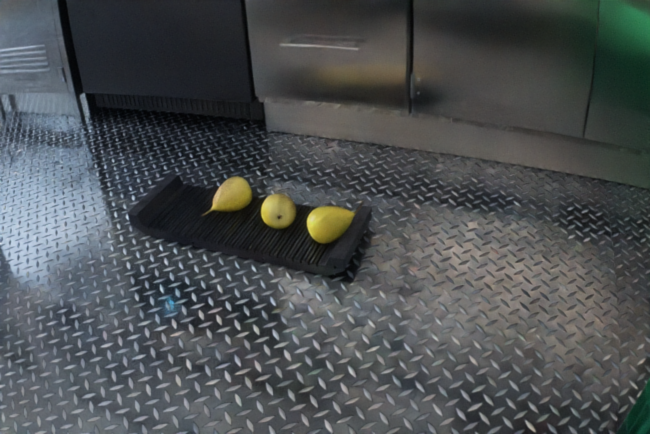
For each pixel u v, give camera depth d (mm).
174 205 1197
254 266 1054
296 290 994
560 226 1098
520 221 1121
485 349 850
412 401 781
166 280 1032
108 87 1572
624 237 1051
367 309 944
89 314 961
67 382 826
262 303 971
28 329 928
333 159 1371
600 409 719
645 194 1177
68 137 1599
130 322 942
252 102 1433
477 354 843
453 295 958
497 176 1270
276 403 793
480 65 1154
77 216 1231
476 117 1229
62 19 1480
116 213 1231
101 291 1013
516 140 1271
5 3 1503
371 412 770
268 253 1045
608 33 991
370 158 1365
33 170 1442
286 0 1226
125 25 1421
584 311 894
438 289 973
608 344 823
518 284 967
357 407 779
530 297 937
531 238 1073
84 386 821
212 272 1046
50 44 1538
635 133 1089
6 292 1015
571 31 1026
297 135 1488
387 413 767
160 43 1418
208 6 1306
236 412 781
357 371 835
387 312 935
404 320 917
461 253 1050
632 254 1004
